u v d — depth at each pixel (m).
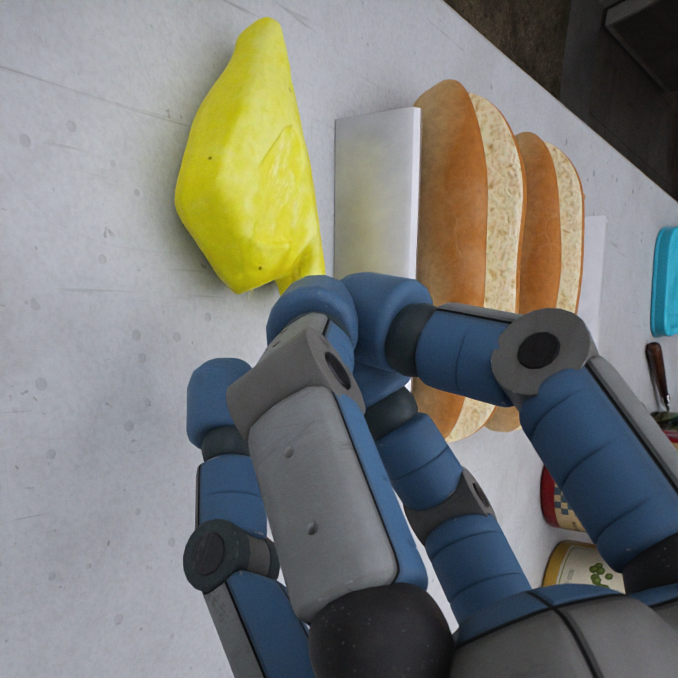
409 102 0.306
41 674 0.204
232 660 0.163
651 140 3.002
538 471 0.498
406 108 0.255
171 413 0.227
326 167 0.269
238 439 0.190
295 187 0.209
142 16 0.197
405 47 0.298
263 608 0.164
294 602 0.104
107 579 0.217
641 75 2.744
